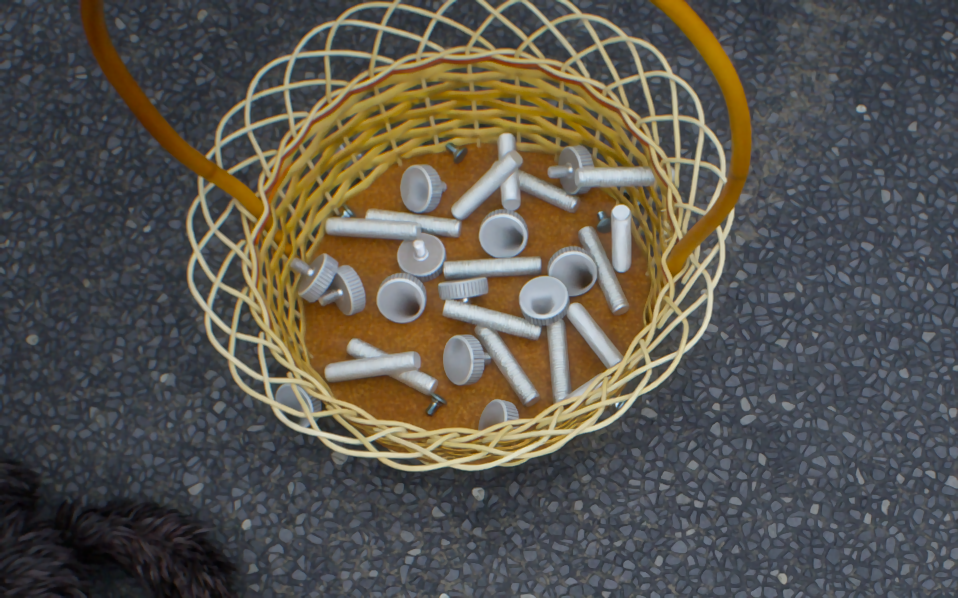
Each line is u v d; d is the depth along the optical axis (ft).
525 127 3.547
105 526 3.307
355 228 3.500
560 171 3.498
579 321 3.450
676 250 3.168
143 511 3.335
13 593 3.049
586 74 3.357
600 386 3.230
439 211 3.571
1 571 3.086
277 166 3.290
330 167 3.471
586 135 3.486
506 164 3.441
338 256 3.538
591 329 3.431
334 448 3.032
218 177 3.117
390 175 3.594
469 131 3.571
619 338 3.495
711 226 2.994
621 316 3.509
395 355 3.389
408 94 3.441
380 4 3.303
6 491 3.233
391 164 3.595
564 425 3.277
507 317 3.440
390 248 3.545
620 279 3.533
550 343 3.456
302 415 3.081
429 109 3.492
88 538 3.312
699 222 3.023
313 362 3.470
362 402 3.447
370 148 3.626
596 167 3.541
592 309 3.513
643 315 3.490
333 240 3.549
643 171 3.361
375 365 3.397
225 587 3.332
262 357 3.126
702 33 2.435
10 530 3.114
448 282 3.445
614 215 3.354
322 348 3.479
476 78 3.432
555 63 3.363
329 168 3.471
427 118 3.530
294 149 3.321
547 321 3.427
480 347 3.399
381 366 3.395
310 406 3.447
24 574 3.099
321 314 3.500
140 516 3.384
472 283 3.424
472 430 3.143
